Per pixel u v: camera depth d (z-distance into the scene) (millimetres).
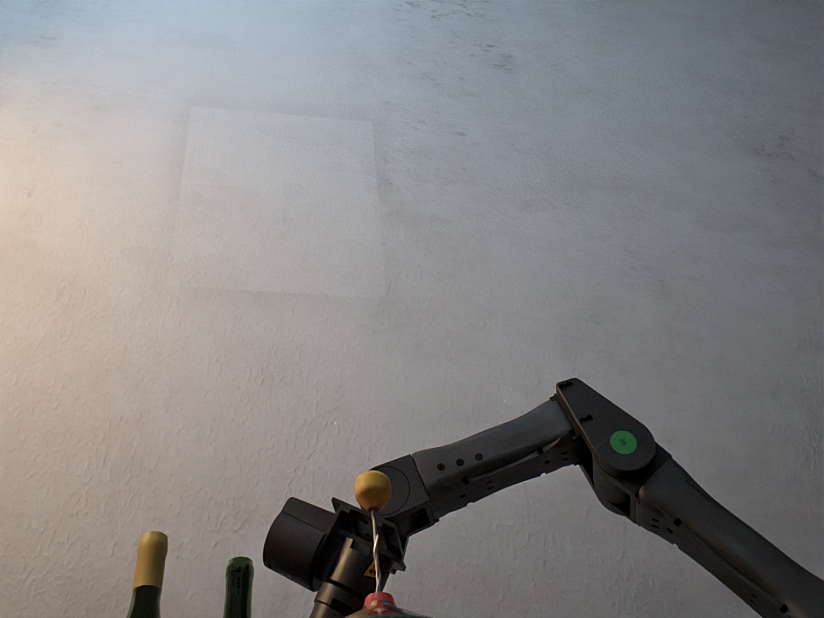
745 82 2143
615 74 2096
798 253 1752
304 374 1398
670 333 1564
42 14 1949
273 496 1254
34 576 1144
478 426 1377
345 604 972
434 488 1035
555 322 1543
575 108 1982
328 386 1389
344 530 1051
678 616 1224
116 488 1233
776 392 1509
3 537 1171
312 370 1405
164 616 1130
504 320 1530
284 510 1046
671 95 2066
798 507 1366
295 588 1174
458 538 1250
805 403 1502
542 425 1068
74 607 1125
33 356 1357
